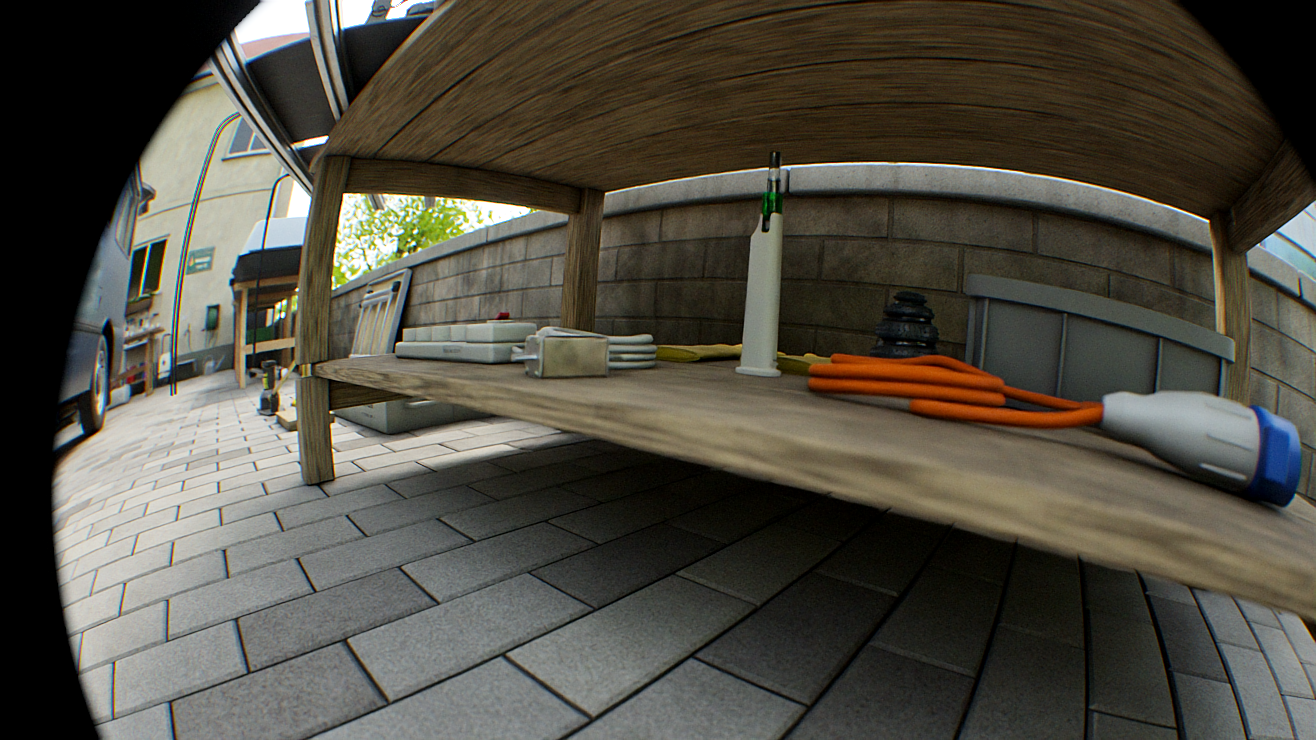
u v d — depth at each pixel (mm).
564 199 948
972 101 411
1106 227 571
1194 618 417
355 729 242
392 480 717
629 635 400
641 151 746
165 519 426
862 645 417
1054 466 189
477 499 668
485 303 1460
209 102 2259
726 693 340
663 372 434
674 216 1018
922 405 286
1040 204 614
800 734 302
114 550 282
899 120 520
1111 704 303
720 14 321
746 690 345
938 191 703
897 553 597
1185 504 149
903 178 729
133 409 1774
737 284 972
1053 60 260
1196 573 119
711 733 300
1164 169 350
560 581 475
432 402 1074
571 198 961
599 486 765
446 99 446
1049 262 647
